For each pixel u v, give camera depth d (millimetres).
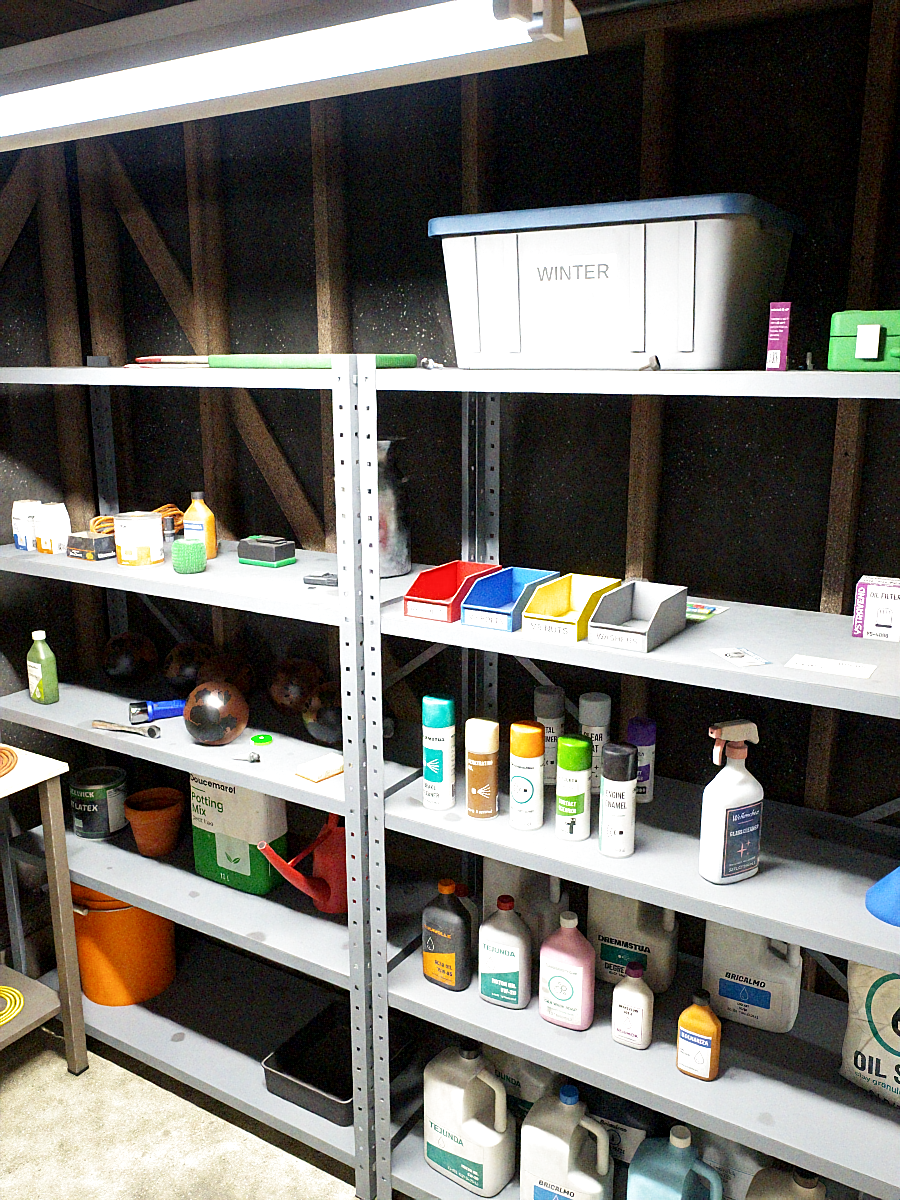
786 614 1921
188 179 2579
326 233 2395
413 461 2501
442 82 2259
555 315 1682
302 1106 2405
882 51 1729
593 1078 1877
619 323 1630
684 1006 2055
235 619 2876
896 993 1732
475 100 2132
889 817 2070
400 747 2347
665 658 1642
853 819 1977
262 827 2432
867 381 1395
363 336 2504
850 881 1743
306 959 2219
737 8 1833
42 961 3025
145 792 2746
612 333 1641
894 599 1719
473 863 2490
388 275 2431
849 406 1870
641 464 2101
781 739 2155
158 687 2778
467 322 1767
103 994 2781
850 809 2108
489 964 2043
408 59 1187
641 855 1836
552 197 2179
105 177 2809
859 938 1572
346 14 1060
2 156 2703
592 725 2059
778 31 1886
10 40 2616
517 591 1990
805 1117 1755
